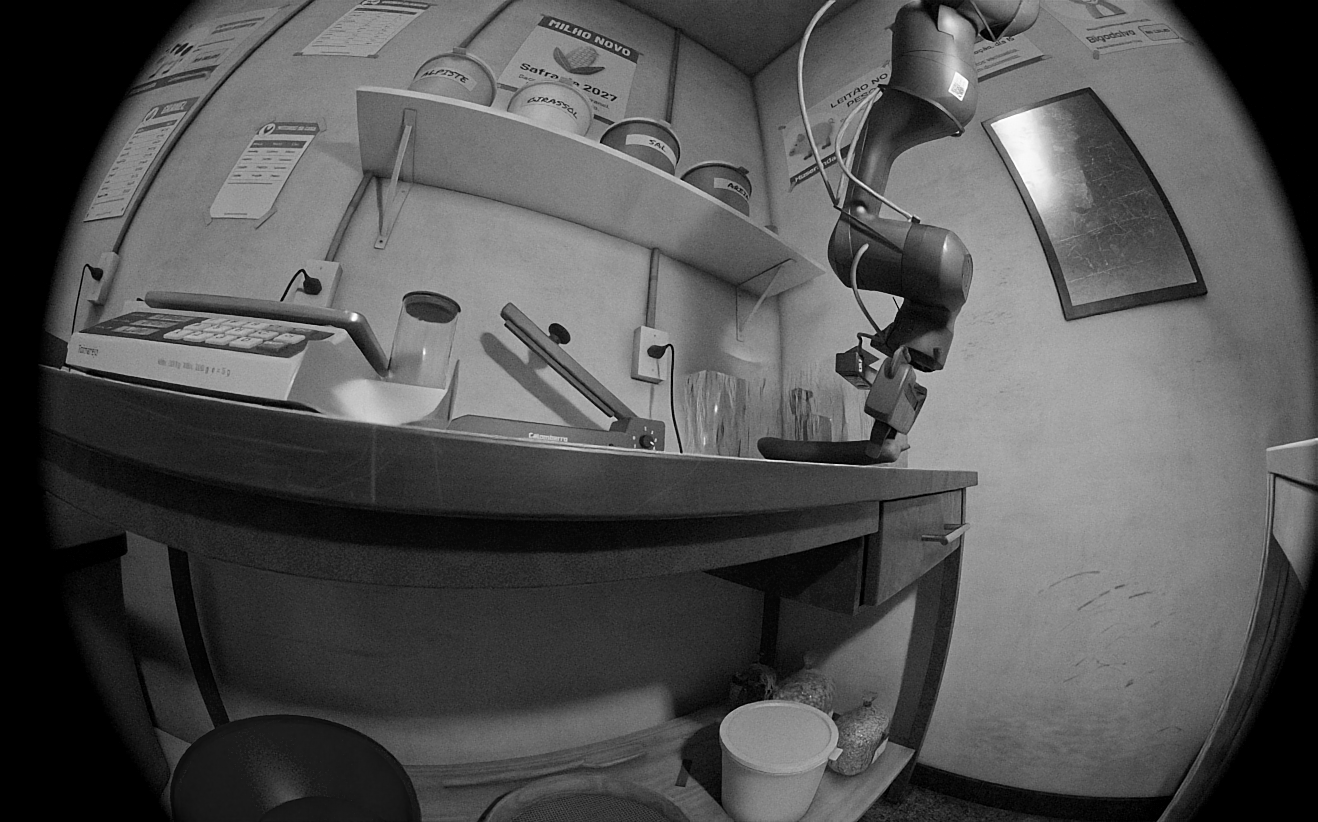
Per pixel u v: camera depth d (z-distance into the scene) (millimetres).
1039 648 419
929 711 509
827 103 1008
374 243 508
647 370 823
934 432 732
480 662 563
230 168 230
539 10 709
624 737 650
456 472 111
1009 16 102
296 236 394
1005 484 574
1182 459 223
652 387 869
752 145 1269
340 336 214
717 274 1016
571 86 539
